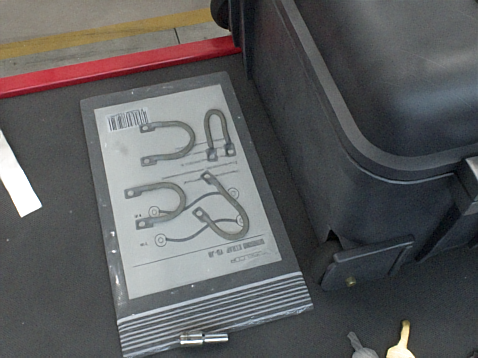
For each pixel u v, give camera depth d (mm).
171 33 2081
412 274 470
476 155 317
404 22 305
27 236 482
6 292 455
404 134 300
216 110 552
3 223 489
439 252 472
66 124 549
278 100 482
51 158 527
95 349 431
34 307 449
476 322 448
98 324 442
